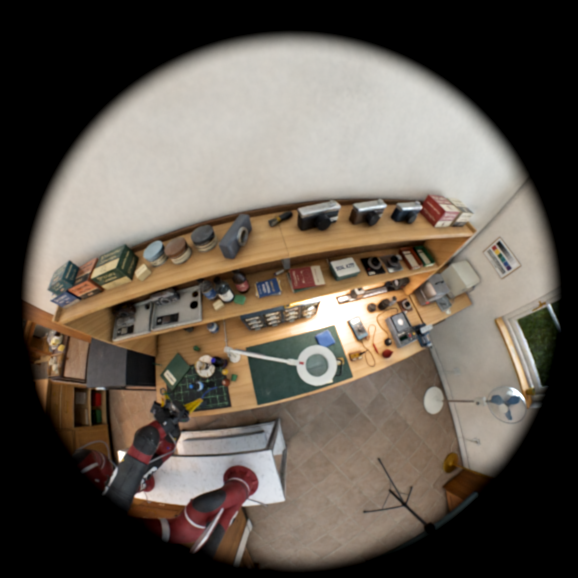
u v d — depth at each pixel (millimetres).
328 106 264
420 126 299
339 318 1103
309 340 1034
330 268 788
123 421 1333
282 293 740
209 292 656
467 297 1189
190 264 428
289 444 1401
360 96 239
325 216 442
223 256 438
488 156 348
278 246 453
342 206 549
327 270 798
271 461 709
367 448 1352
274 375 939
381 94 230
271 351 1002
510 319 848
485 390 1010
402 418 1470
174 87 153
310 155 383
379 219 525
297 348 1012
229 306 711
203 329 1059
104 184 249
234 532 698
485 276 983
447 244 730
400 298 1175
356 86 217
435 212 500
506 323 871
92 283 345
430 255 835
